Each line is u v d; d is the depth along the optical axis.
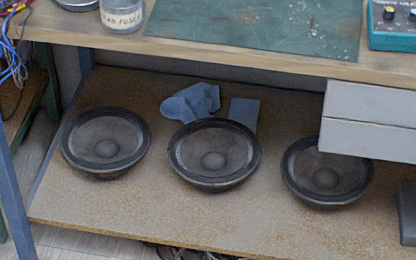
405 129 1.367
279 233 1.811
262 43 1.327
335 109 1.366
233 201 1.876
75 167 1.951
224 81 2.160
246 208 1.861
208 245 1.789
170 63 2.174
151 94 2.127
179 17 1.376
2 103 2.108
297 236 1.804
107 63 2.219
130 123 1.927
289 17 1.374
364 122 1.377
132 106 2.096
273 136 2.019
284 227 1.822
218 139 1.905
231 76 2.164
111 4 1.382
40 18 1.384
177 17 1.376
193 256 2.012
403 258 1.758
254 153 1.843
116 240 2.047
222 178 1.792
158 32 1.348
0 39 1.381
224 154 1.895
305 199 1.756
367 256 1.763
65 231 2.067
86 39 1.361
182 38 1.337
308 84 2.130
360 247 1.781
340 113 1.370
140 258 2.009
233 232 1.814
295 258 1.763
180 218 1.842
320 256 1.765
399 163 1.953
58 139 2.042
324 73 1.311
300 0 1.408
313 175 1.850
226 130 1.910
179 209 1.860
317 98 2.113
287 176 1.794
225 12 1.384
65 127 1.907
